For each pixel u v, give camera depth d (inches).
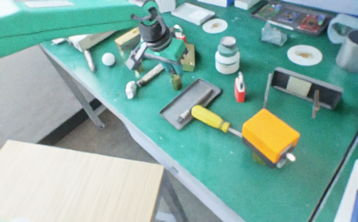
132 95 26.86
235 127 22.12
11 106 51.71
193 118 23.75
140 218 21.75
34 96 54.49
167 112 24.77
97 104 68.89
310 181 17.70
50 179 26.35
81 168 26.57
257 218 16.72
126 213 22.29
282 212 16.67
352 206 16.07
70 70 33.73
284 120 21.63
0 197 26.00
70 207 23.72
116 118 66.65
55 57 37.10
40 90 54.89
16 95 51.42
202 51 30.75
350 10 29.94
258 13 33.83
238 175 19.04
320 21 29.39
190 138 22.24
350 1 29.33
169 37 20.40
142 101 26.69
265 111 17.62
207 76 27.44
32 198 25.18
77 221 22.64
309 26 29.69
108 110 69.36
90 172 26.01
